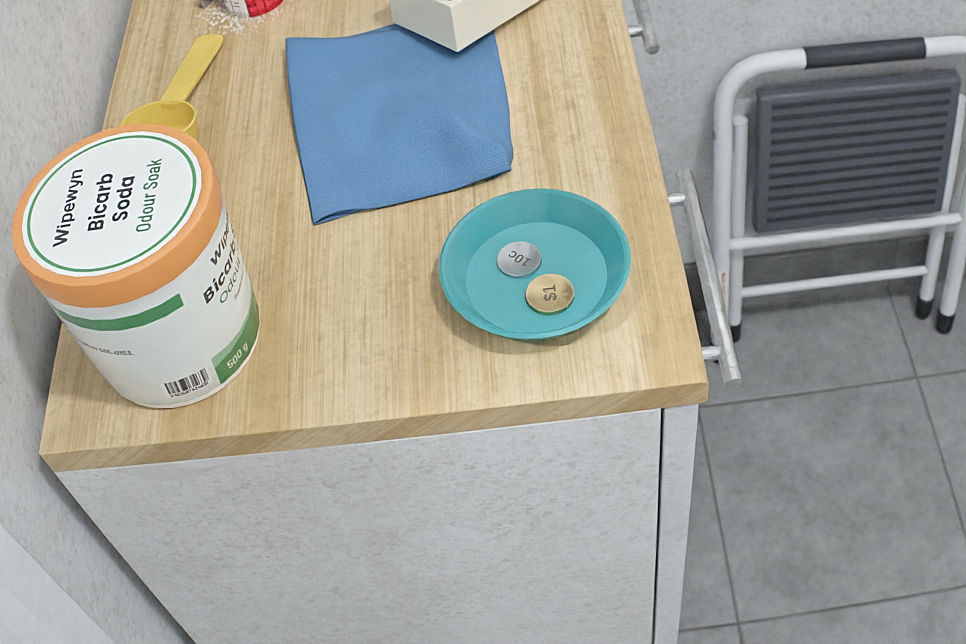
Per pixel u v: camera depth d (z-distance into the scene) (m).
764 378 1.501
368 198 0.663
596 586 0.750
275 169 0.691
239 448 0.587
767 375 1.503
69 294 0.507
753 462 1.427
